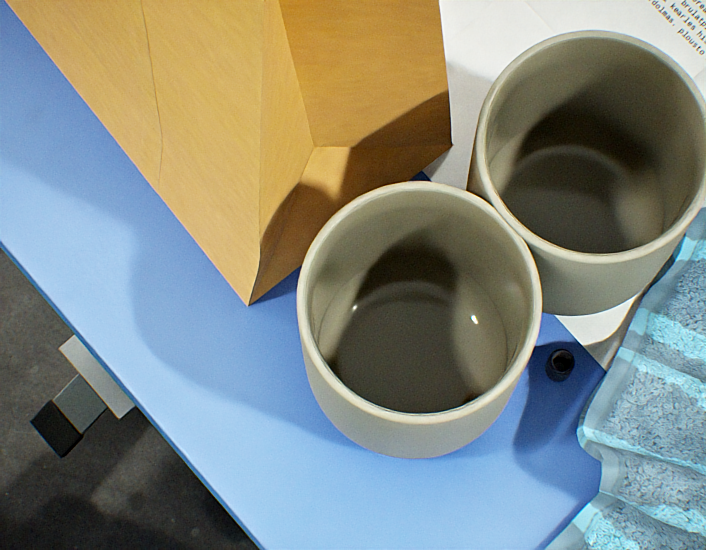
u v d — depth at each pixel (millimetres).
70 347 1464
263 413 770
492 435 768
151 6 610
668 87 703
